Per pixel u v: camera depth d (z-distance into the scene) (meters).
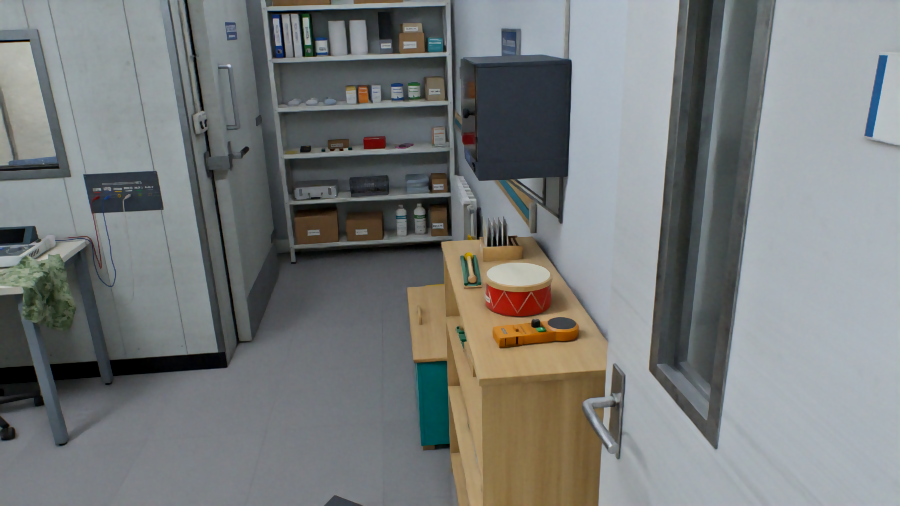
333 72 4.586
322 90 4.619
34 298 2.495
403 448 2.645
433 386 2.521
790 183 0.601
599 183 1.529
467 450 2.011
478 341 1.510
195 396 3.069
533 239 2.196
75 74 2.798
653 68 0.864
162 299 3.170
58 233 3.016
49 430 2.842
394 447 2.653
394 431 2.758
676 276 0.878
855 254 0.526
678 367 0.916
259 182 4.026
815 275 0.576
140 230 3.048
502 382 1.360
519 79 1.692
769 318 0.648
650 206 0.904
